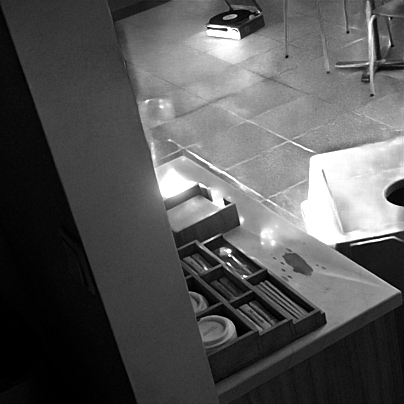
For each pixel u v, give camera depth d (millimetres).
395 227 1835
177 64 5575
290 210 3640
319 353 1431
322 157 2164
